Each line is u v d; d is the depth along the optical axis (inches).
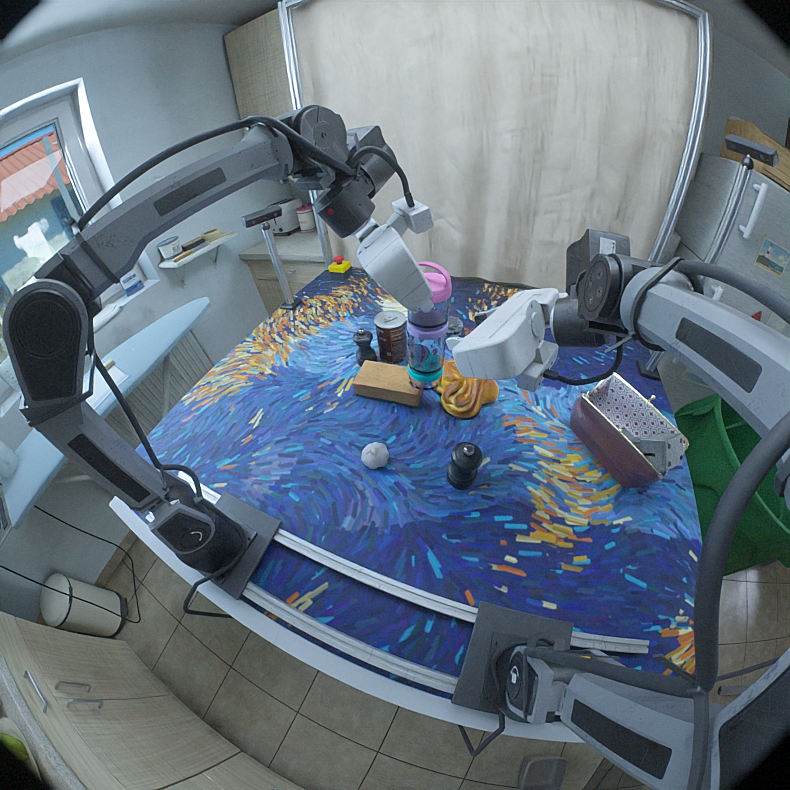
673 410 40.36
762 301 2.44
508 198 29.64
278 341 31.69
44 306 4.28
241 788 13.33
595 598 12.74
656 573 12.79
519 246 33.86
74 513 33.22
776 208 13.86
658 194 21.80
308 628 12.55
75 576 32.04
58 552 29.44
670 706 2.35
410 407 23.67
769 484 23.66
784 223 14.05
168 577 41.14
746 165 8.67
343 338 31.11
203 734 20.02
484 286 37.81
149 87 24.91
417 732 25.98
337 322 33.49
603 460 18.36
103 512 38.88
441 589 14.32
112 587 38.03
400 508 17.84
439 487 18.66
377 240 12.08
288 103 38.61
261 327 34.17
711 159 20.06
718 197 20.55
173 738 15.98
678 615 10.62
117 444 8.14
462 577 14.67
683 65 10.32
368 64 22.82
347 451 21.08
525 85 19.91
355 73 23.83
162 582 40.35
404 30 18.87
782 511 19.72
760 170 13.03
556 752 20.58
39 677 8.81
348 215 11.24
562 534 15.66
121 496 8.47
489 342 10.91
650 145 18.86
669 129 16.40
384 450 19.35
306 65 24.17
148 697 20.58
